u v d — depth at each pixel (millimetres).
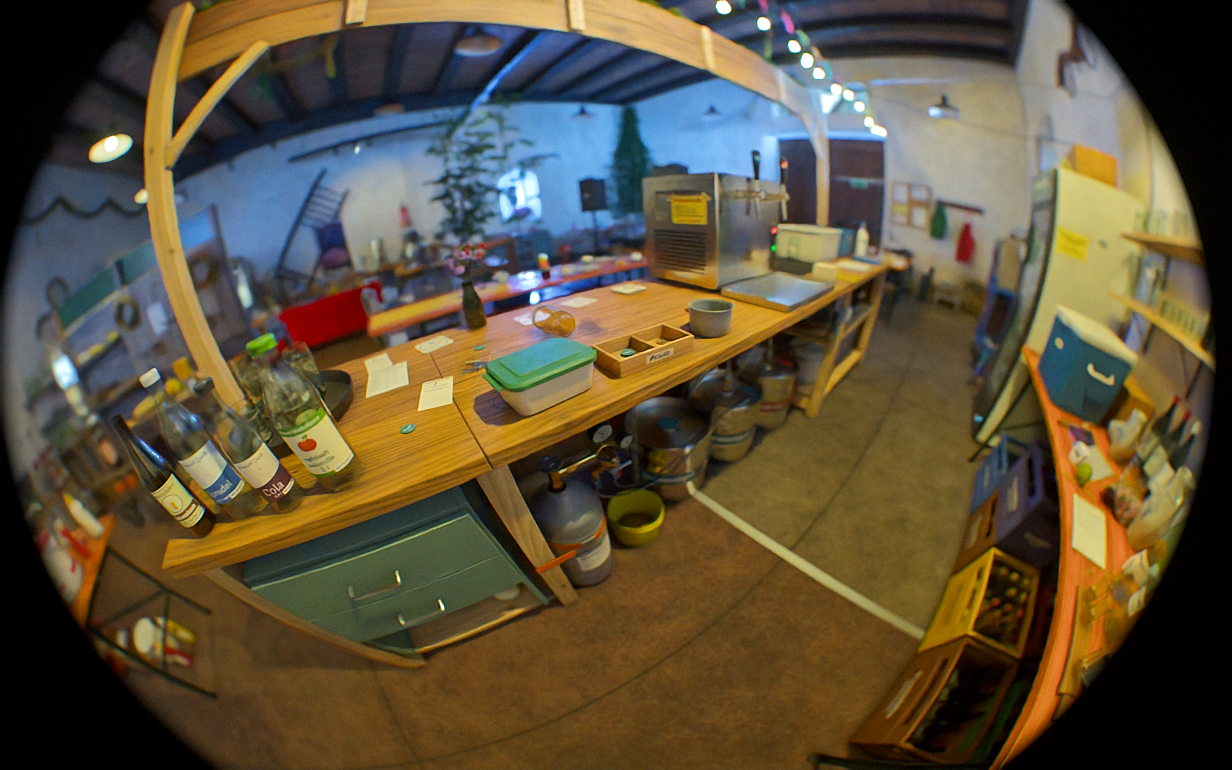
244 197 3166
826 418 1717
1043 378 570
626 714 512
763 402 1604
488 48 1709
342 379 674
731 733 394
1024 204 1728
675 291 1134
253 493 326
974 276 2872
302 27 252
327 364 3057
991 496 714
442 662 654
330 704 339
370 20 358
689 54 938
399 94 3983
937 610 526
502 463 471
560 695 583
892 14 1166
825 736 279
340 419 537
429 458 440
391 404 584
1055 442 351
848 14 1577
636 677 641
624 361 607
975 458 1071
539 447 502
